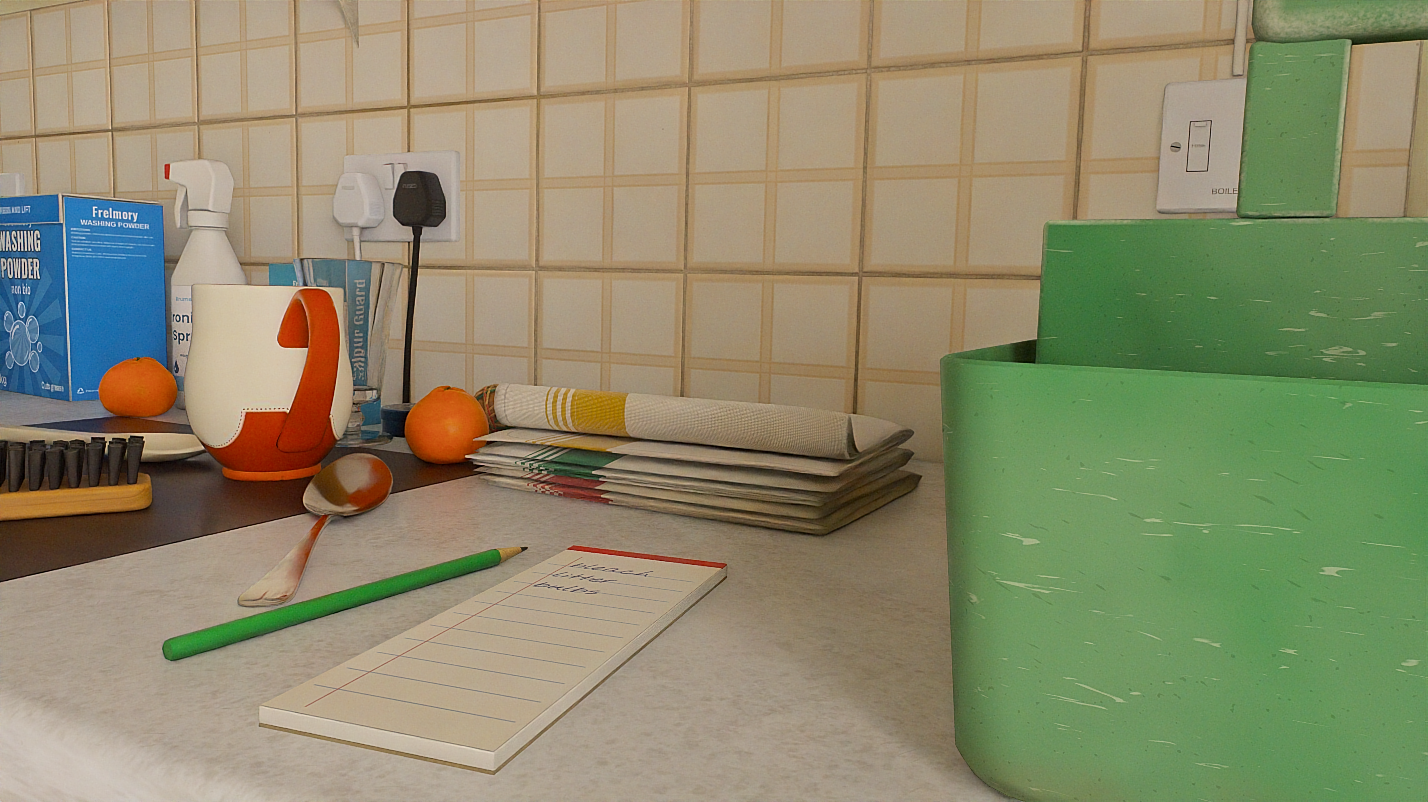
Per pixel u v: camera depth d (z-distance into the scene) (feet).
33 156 4.080
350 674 0.970
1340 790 0.671
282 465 1.973
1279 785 0.688
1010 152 2.330
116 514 1.670
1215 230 0.943
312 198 3.375
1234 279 0.939
